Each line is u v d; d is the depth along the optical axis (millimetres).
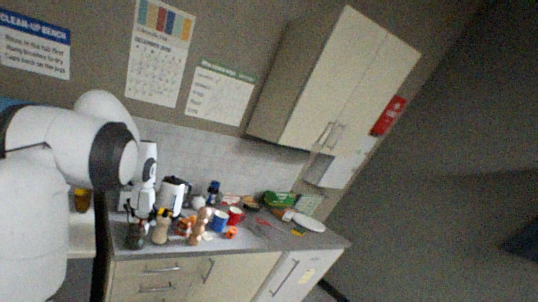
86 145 260
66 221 274
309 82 1022
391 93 1219
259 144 1485
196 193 1548
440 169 1569
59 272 286
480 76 1426
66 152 263
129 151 280
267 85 1246
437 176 1581
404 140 1752
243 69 1187
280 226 1372
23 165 228
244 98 1279
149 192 814
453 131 1521
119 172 277
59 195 250
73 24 881
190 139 1306
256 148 1496
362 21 941
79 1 851
